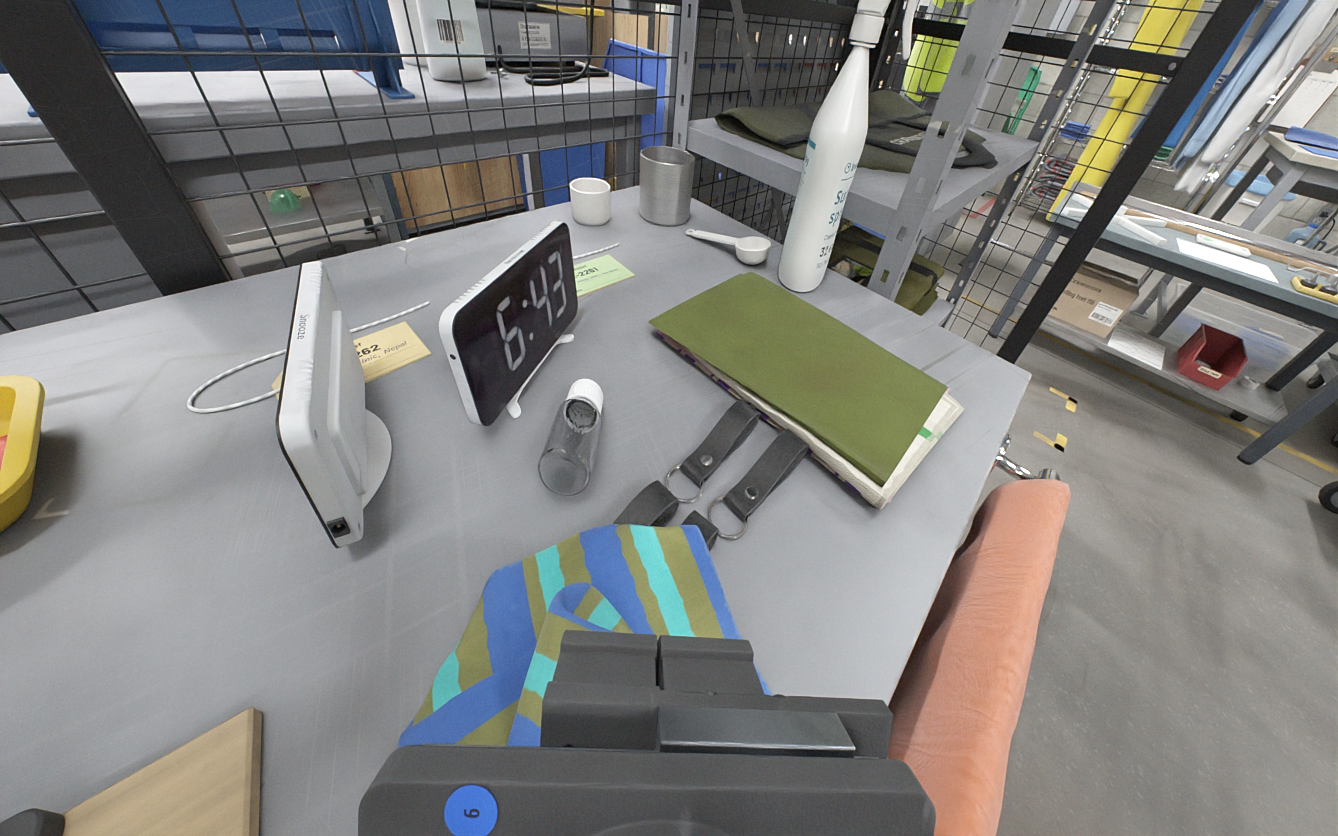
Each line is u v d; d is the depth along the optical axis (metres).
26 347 0.329
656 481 0.282
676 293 0.493
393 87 0.573
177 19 0.440
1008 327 2.290
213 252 0.422
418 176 2.046
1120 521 1.424
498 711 0.191
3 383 0.267
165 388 0.315
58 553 0.229
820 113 0.439
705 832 0.069
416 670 0.209
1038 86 3.631
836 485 0.319
